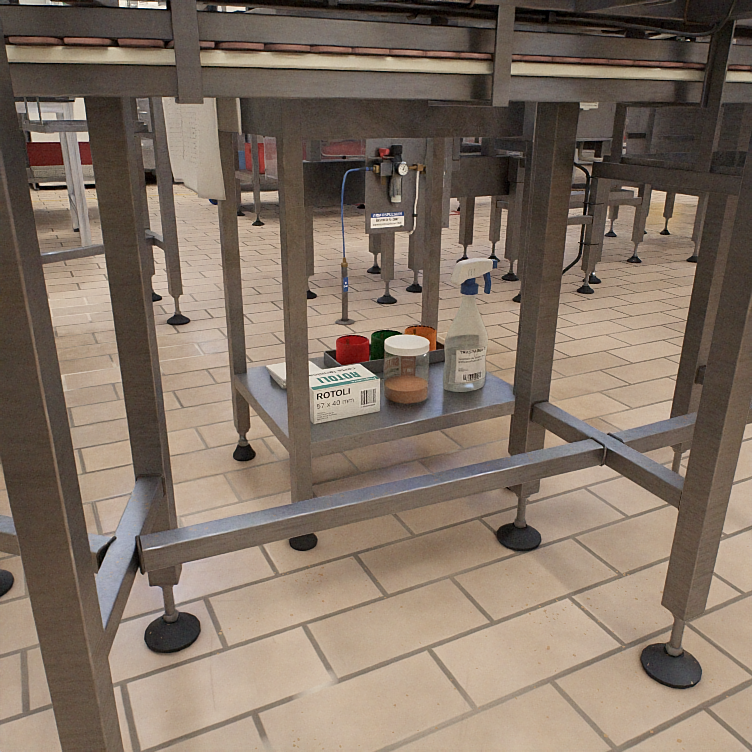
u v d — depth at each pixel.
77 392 1.868
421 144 2.415
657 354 2.198
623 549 1.234
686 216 4.920
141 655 0.987
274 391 1.370
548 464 0.965
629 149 3.734
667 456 1.561
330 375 1.276
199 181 1.039
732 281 0.773
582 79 0.766
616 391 1.911
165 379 1.961
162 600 1.096
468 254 3.614
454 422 1.292
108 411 1.756
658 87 0.818
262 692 0.928
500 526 1.284
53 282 2.979
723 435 0.817
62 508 0.533
